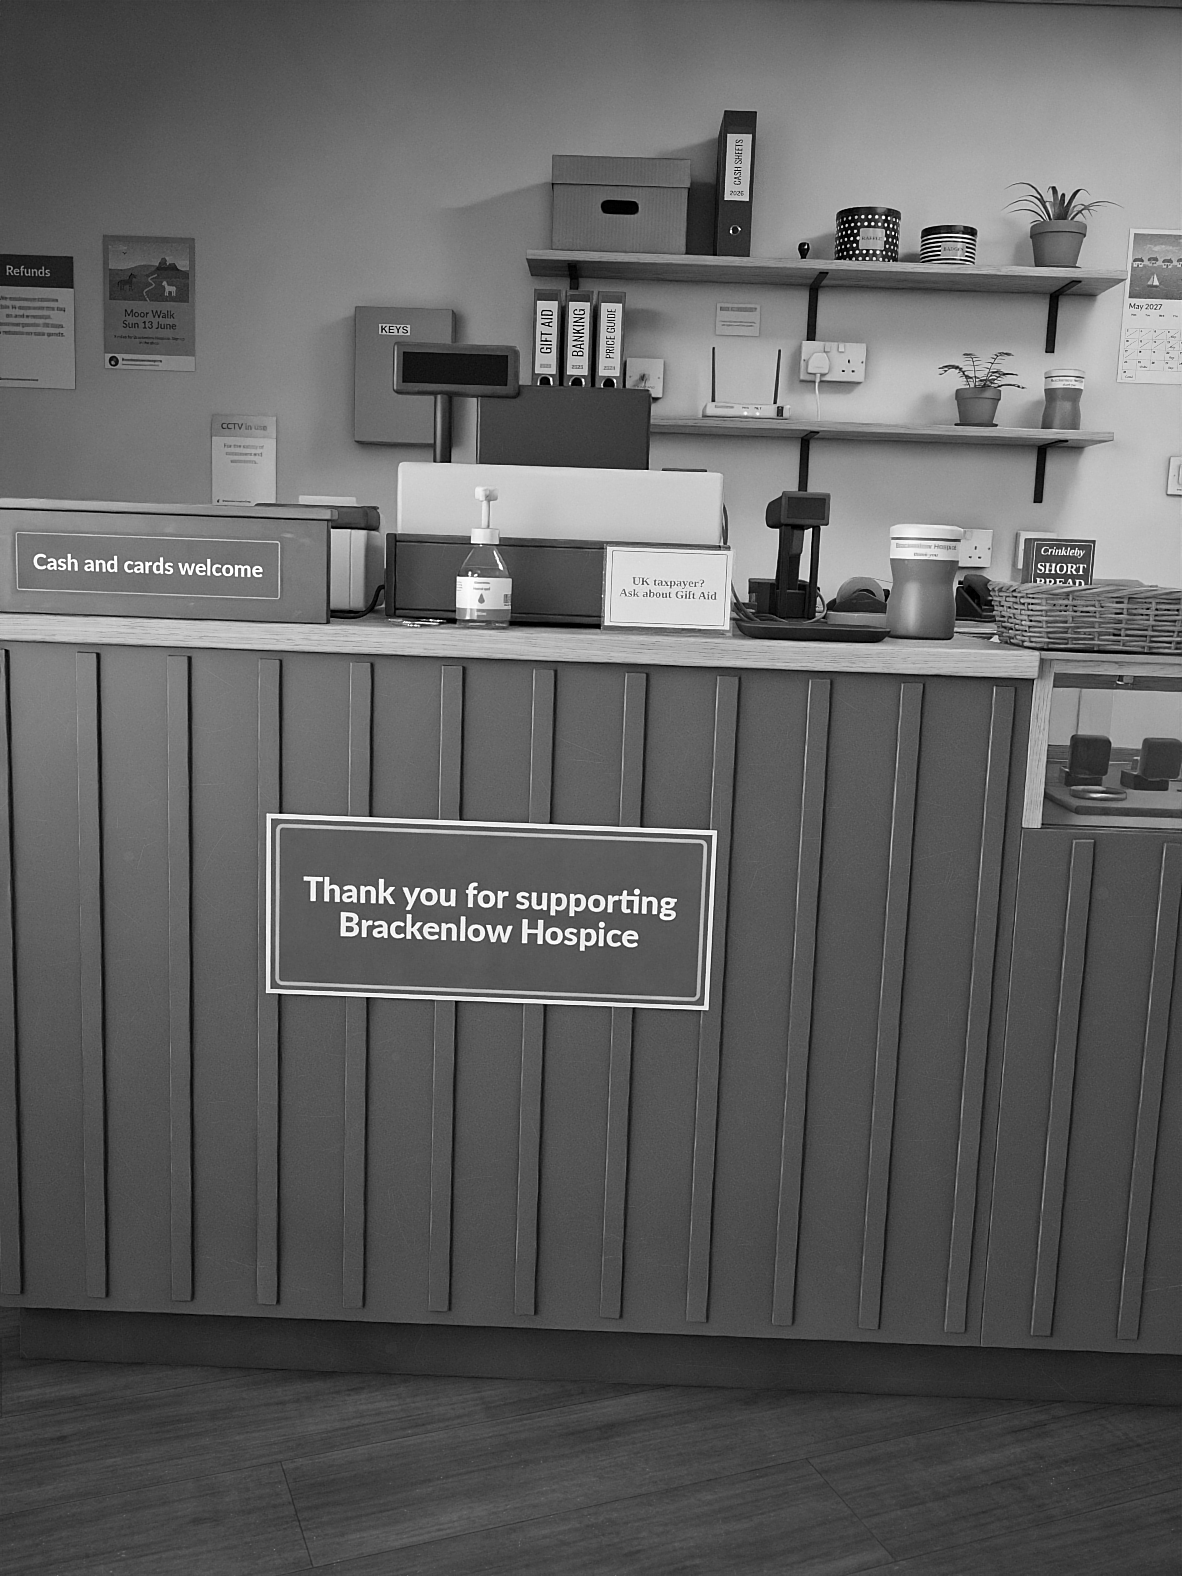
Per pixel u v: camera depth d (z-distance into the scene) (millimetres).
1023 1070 1703
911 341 3388
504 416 1766
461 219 3363
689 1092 1713
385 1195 1737
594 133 3331
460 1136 1725
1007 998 1691
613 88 3316
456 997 1693
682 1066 1708
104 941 1696
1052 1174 1715
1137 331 3376
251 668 1647
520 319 3394
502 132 3333
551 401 1761
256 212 3367
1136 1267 1730
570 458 1777
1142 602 1685
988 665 1614
